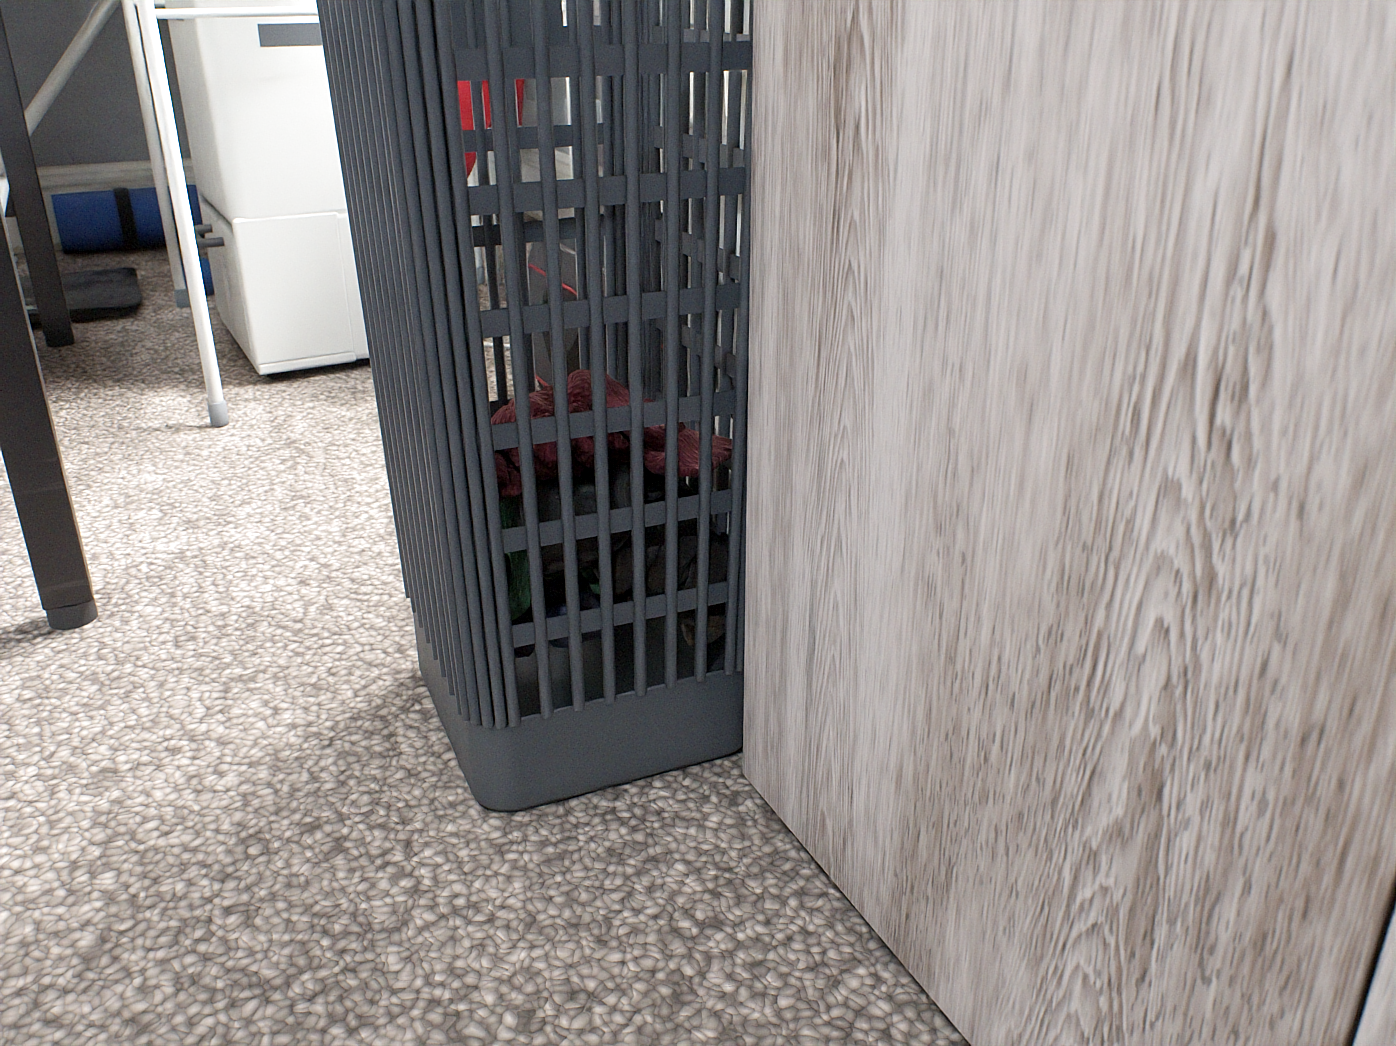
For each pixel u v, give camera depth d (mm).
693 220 764
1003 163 434
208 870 697
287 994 612
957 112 452
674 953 637
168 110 1239
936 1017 597
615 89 810
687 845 715
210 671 896
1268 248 340
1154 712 415
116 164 2276
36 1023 596
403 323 638
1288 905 376
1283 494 350
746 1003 606
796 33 544
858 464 564
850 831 639
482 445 631
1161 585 401
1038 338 434
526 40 778
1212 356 364
